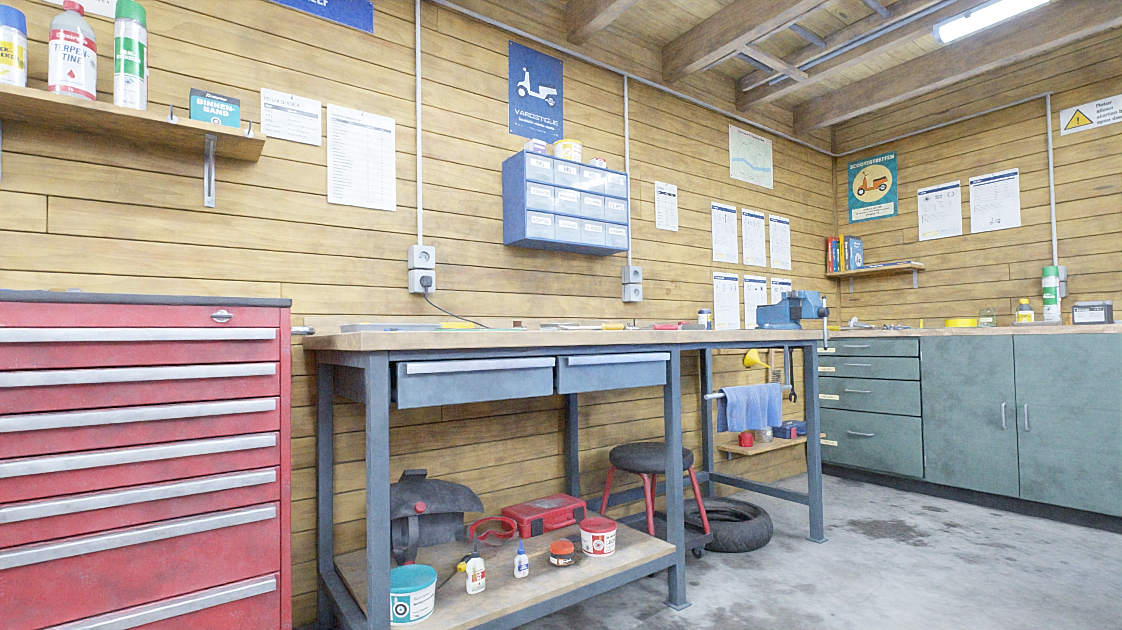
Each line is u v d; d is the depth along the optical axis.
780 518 2.414
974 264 2.951
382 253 1.741
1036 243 2.735
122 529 0.958
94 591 0.932
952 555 1.978
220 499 1.047
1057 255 2.668
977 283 2.939
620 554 1.569
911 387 2.734
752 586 1.761
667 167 2.584
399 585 1.205
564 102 2.216
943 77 2.627
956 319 2.780
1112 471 2.136
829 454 3.083
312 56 1.633
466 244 1.924
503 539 1.704
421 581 1.223
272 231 1.551
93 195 1.317
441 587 1.378
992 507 2.502
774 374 2.955
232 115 1.394
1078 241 2.605
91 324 0.954
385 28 1.773
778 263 3.117
